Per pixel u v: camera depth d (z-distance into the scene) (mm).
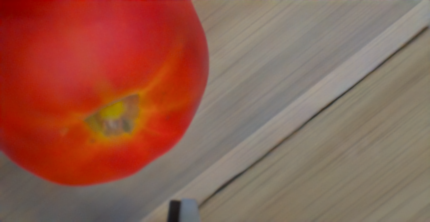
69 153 264
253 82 364
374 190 360
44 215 358
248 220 375
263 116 377
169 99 269
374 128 372
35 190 349
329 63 375
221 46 347
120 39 252
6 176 339
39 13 252
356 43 375
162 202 380
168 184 376
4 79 253
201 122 364
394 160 362
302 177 375
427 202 349
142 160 278
